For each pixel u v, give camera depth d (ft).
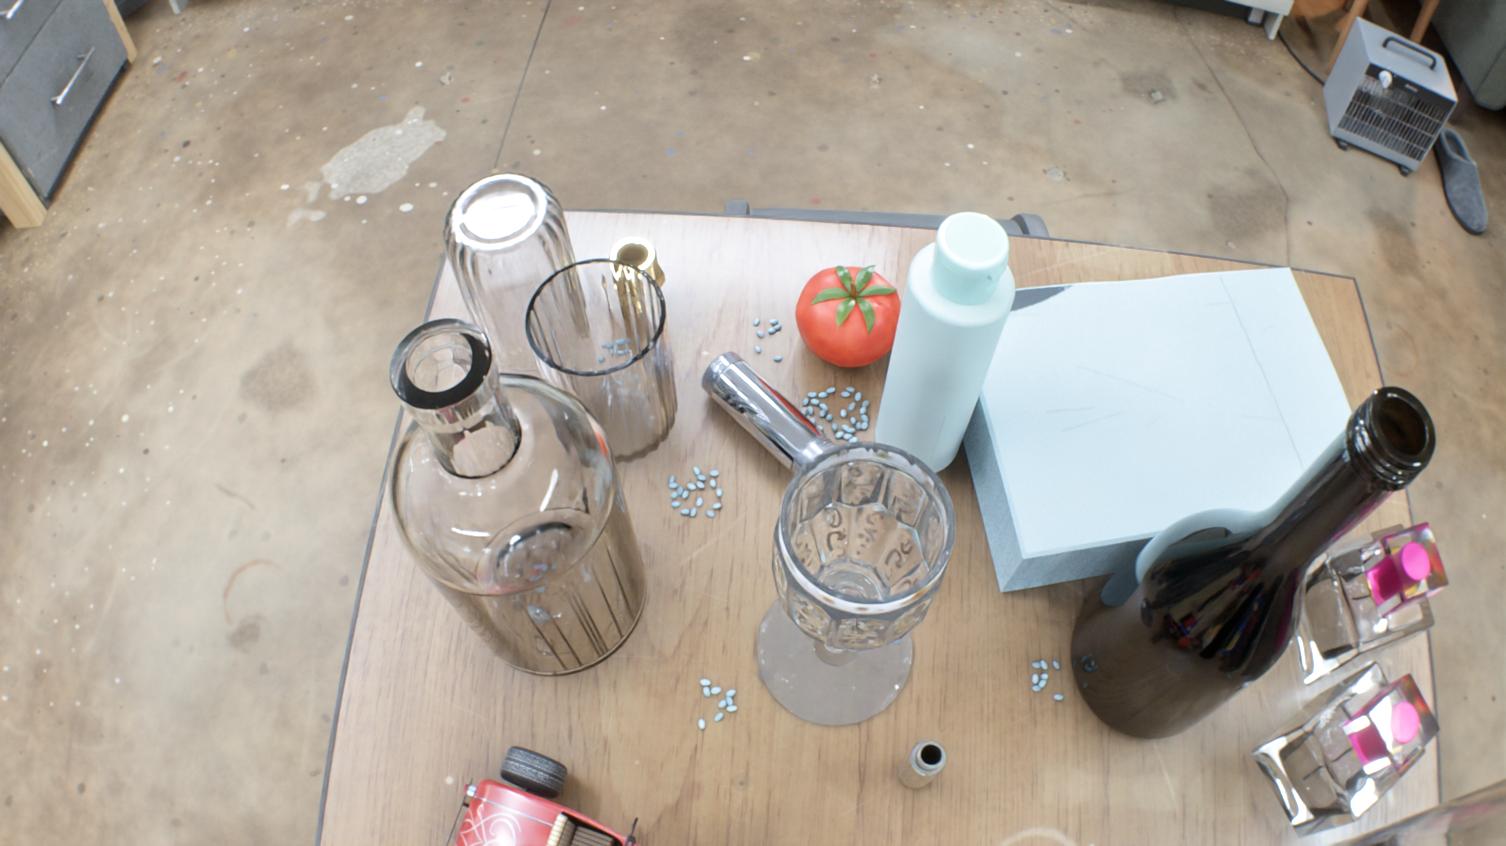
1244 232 5.124
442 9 6.014
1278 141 5.492
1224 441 1.584
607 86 5.595
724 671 1.580
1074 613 1.619
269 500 4.376
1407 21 6.335
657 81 5.608
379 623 1.611
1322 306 1.921
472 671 1.576
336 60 5.818
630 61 5.697
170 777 3.734
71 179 5.476
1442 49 6.203
